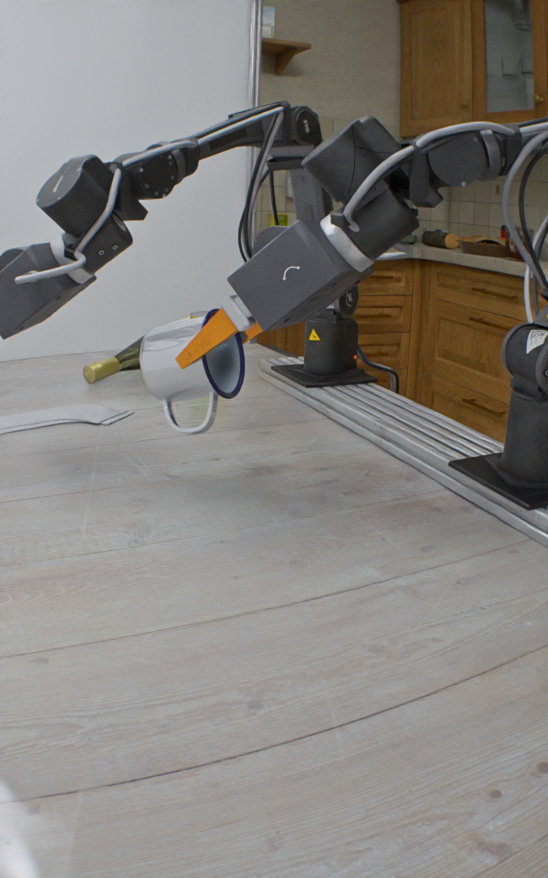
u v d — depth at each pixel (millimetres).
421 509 675
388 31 2650
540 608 496
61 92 1148
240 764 344
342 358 1047
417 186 535
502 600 510
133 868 267
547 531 596
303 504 682
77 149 1205
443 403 2462
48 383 1116
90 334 1346
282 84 2559
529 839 280
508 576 546
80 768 330
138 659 433
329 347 1027
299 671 428
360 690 409
